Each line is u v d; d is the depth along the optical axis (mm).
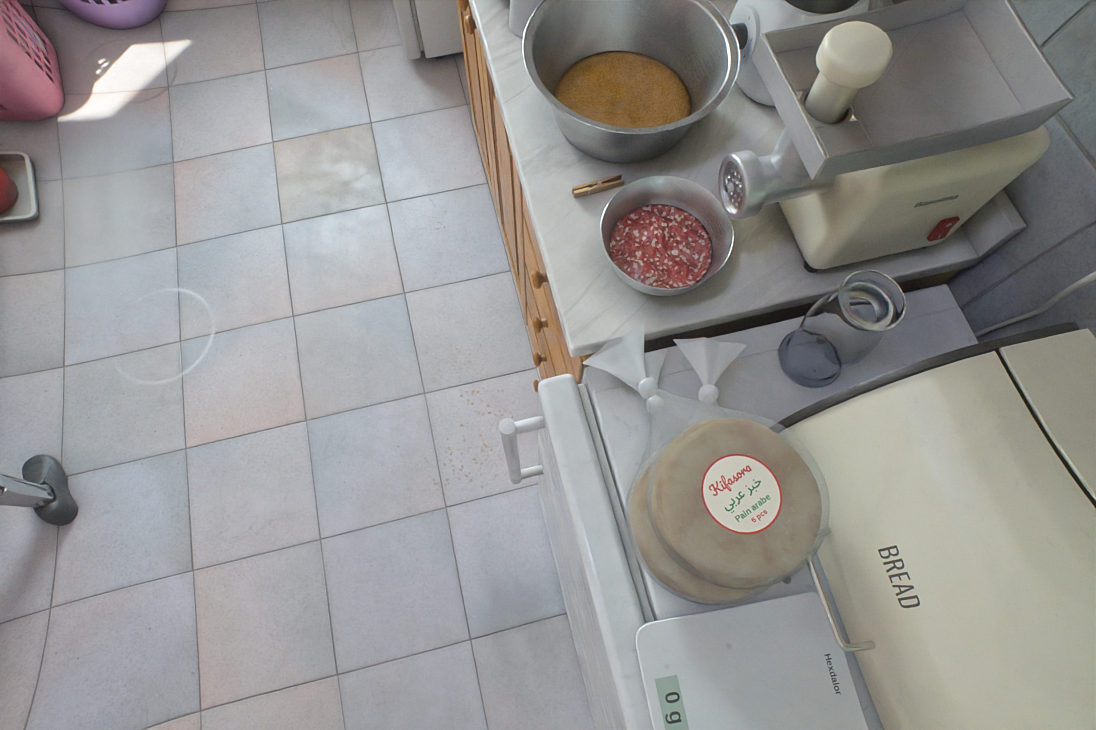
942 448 588
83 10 2062
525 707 1414
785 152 640
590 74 884
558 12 828
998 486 564
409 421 1644
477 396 1670
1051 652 530
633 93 881
